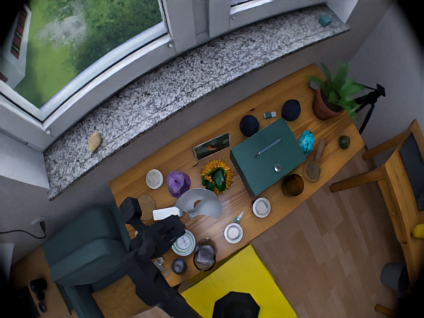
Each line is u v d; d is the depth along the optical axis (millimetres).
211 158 863
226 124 893
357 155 1618
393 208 874
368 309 1282
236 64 657
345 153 862
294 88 932
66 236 806
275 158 768
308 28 703
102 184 827
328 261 1429
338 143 873
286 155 770
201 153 824
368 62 1177
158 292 350
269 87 932
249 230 800
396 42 832
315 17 722
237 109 908
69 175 582
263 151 738
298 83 939
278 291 793
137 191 836
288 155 770
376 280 1348
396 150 864
